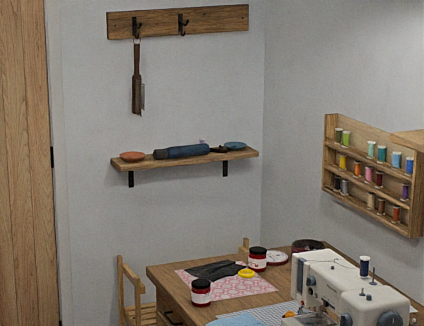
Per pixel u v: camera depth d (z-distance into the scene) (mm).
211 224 3881
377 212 2919
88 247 3731
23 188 3570
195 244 3885
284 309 2814
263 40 3705
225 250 3941
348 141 3099
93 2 3438
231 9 3594
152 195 3753
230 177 3843
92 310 3823
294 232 3642
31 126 3506
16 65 3418
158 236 3818
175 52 3600
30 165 3551
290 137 3582
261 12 3666
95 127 3587
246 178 3869
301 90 3448
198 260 3235
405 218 2850
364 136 3030
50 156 3566
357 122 3064
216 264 3187
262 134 3831
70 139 3569
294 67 3482
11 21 3364
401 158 2834
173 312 3031
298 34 3421
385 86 2893
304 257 2482
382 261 3027
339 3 3108
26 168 3550
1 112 3453
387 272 3005
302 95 3445
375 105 2962
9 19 3359
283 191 3697
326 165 3208
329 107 3255
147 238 3805
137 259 3819
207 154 3657
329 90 3242
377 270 3064
